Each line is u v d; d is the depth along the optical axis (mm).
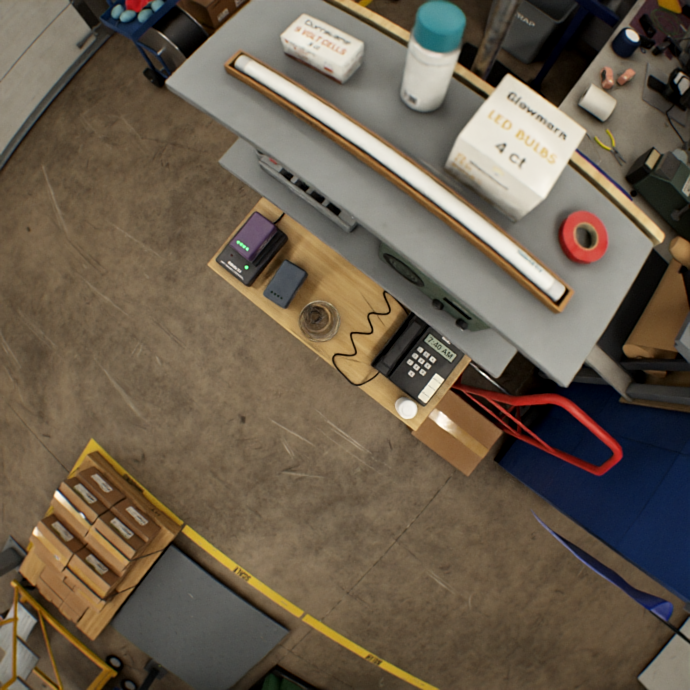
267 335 2344
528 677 2231
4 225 2381
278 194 1040
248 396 2328
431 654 2247
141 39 2040
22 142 2411
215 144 2400
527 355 670
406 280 1029
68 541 1918
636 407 1435
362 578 2276
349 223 1000
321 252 1457
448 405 2101
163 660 2173
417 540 2288
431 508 2297
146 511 2174
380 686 2234
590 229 661
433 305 977
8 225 2380
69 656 2228
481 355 1020
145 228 2375
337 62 630
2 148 2318
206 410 2324
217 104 682
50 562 2038
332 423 2321
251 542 2286
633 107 1511
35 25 1881
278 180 1032
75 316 2349
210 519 2292
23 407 2321
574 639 2245
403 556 2283
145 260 2365
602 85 1507
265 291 1389
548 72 2429
